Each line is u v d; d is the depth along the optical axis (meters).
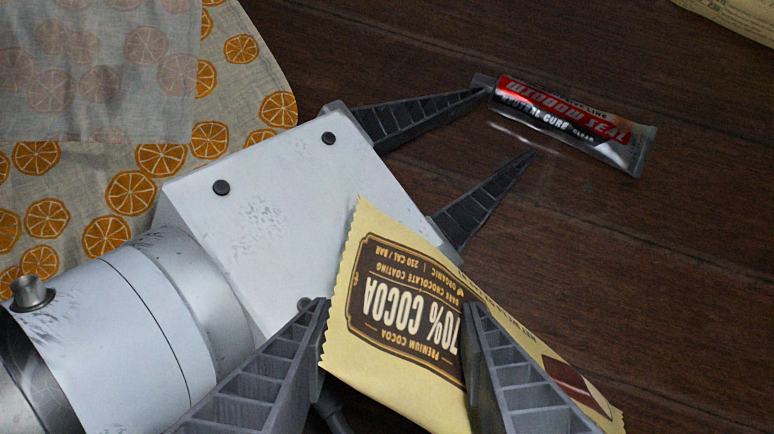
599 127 0.362
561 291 0.354
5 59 0.386
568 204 0.368
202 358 0.197
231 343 0.203
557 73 0.390
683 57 0.393
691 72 0.390
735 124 0.381
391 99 0.385
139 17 0.393
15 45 0.385
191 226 0.208
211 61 0.390
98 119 0.379
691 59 0.393
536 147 0.377
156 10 0.394
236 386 0.129
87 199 0.367
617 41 0.396
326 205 0.235
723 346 0.346
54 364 0.171
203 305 0.197
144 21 0.394
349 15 0.401
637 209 0.367
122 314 0.185
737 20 0.378
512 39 0.396
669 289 0.354
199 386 0.200
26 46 0.386
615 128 0.362
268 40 0.396
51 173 0.371
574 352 0.345
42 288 0.183
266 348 0.143
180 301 0.194
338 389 0.340
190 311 0.195
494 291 0.354
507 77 0.365
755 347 0.346
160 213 0.222
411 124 0.304
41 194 0.368
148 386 0.185
